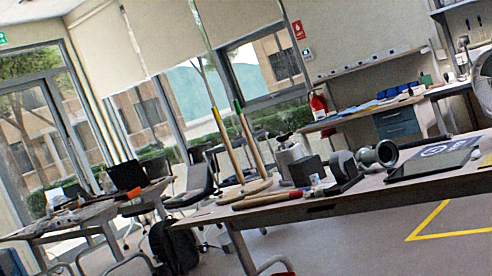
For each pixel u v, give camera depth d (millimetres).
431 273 2951
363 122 5165
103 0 6188
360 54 4935
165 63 6038
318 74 5206
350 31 4901
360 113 4413
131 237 6719
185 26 5723
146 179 4540
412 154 2370
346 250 3736
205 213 2586
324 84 5165
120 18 6134
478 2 4259
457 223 3548
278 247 4308
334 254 3736
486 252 2980
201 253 4887
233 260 4360
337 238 4050
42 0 5634
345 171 2161
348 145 5289
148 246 5892
